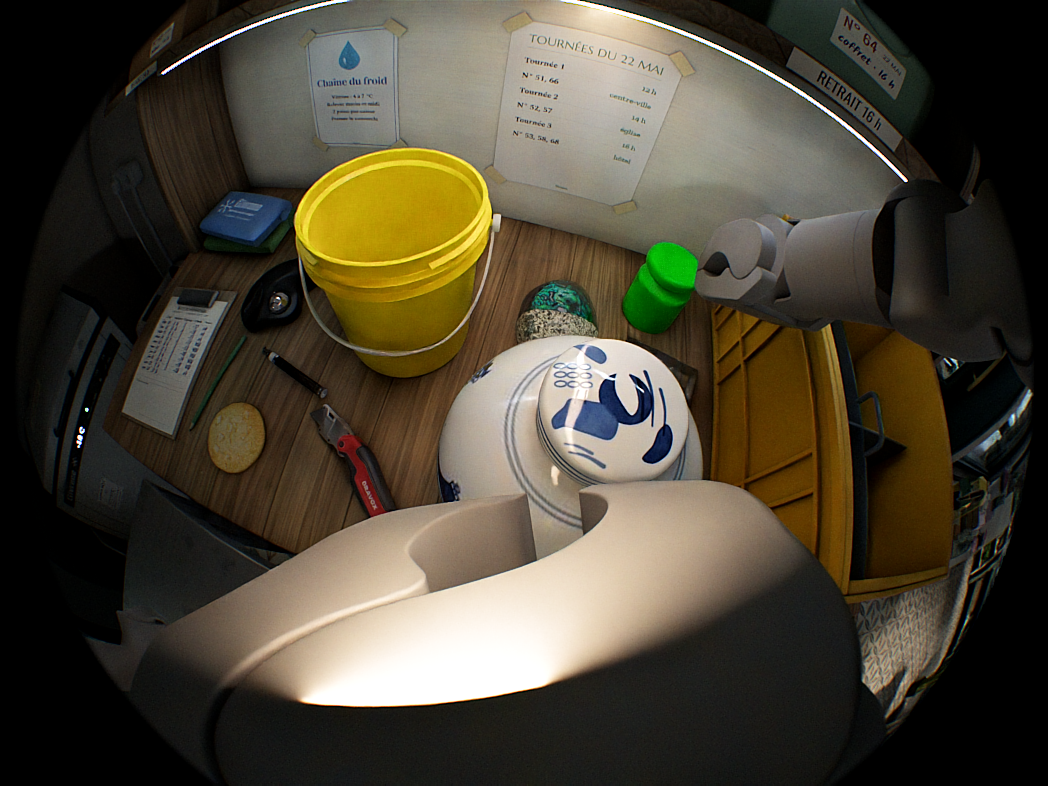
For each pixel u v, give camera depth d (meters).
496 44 0.339
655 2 0.119
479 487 0.225
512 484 0.217
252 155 0.505
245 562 0.297
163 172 0.327
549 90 0.388
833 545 0.200
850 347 0.480
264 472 0.369
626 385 0.203
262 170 0.539
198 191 0.434
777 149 0.366
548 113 0.418
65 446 0.373
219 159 0.450
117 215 0.659
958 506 0.766
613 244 0.596
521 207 0.568
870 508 0.387
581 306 0.484
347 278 0.279
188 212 0.431
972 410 0.759
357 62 0.362
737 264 0.241
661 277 0.437
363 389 0.433
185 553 0.280
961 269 0.064
